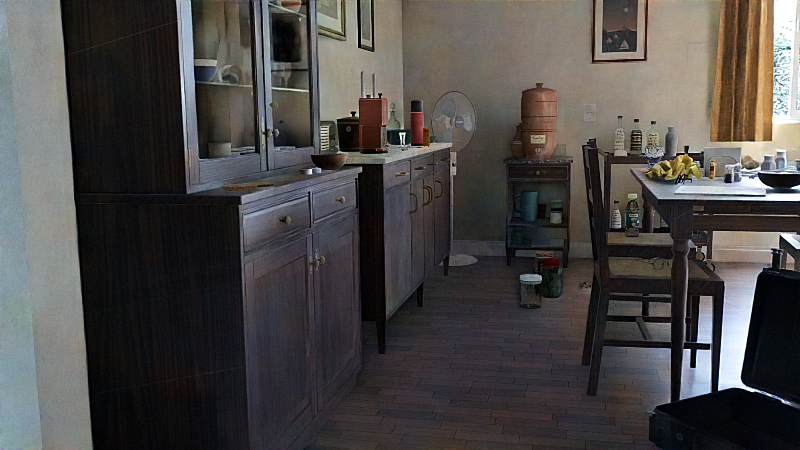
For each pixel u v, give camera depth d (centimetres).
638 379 308.2
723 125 526.5
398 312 418.6
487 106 569.5
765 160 334.1
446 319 402.8
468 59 567.8
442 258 483.4
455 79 571.9
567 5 547.4
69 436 154.5
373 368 326.4
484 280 496.1
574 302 434.9
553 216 536.3
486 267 538.1
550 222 539.5
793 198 254.9
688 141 542.0
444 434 257.9
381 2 514.9
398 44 564.8
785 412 247.4
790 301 256.4
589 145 313.3
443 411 277.9
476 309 422.6
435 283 489.4
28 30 141.2
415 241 402.3
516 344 357.3
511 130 568.0
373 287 341.5
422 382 308.4
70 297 154.1
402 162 374.6
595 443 249.1
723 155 337.8
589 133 556.1
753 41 519.2
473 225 584.0
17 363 145.3
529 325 389.1
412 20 572.9
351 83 450.5
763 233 539.5
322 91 400.1
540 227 530.9
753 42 519.2
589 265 539.7
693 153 536.5
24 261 141.9
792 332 254.7
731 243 545.1
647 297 354.7
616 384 302.9
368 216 337.5
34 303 143.9
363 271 341.5
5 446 148.5
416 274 406.2
